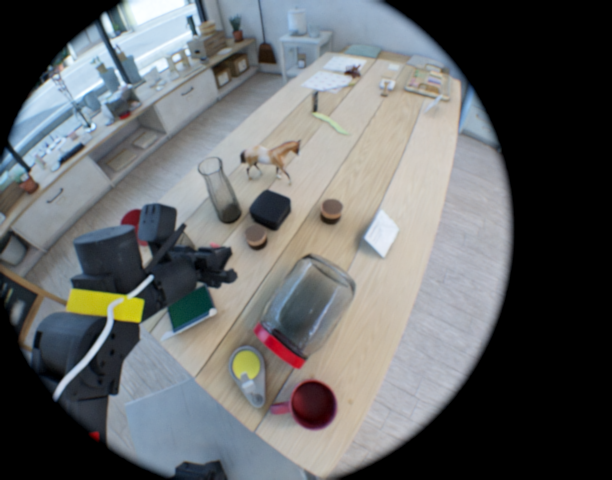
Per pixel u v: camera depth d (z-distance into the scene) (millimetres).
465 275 1160
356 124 892
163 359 1206
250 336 520
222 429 481
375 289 529
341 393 425
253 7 2427
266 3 2310
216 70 2785
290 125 957
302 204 709
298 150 666
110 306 189
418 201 642
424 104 910
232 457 444
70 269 1680
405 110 902
